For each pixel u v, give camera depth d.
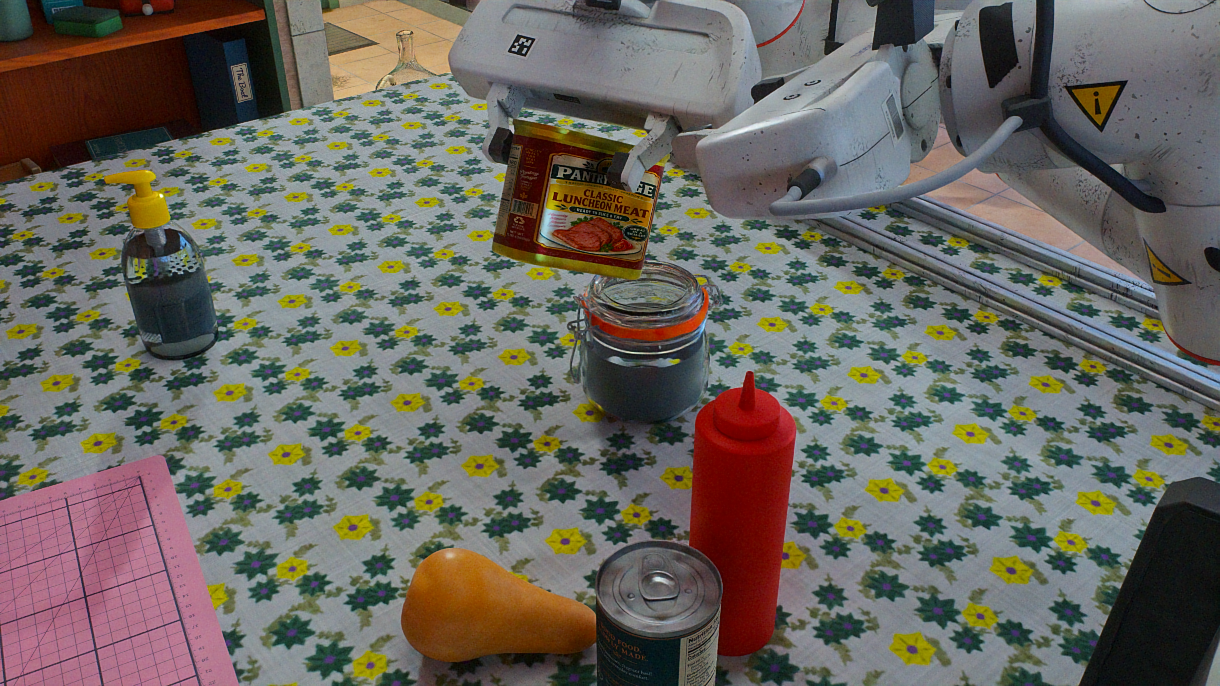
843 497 0.778
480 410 0.867
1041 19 0.430
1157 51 0.414
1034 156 0.468
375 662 0.651
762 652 0.658
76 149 2.070
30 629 0.670
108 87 2.142
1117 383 0.898
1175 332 0.520
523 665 0.649
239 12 1.971
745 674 0.644
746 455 0.569
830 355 0.934
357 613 0.685
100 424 0.852
